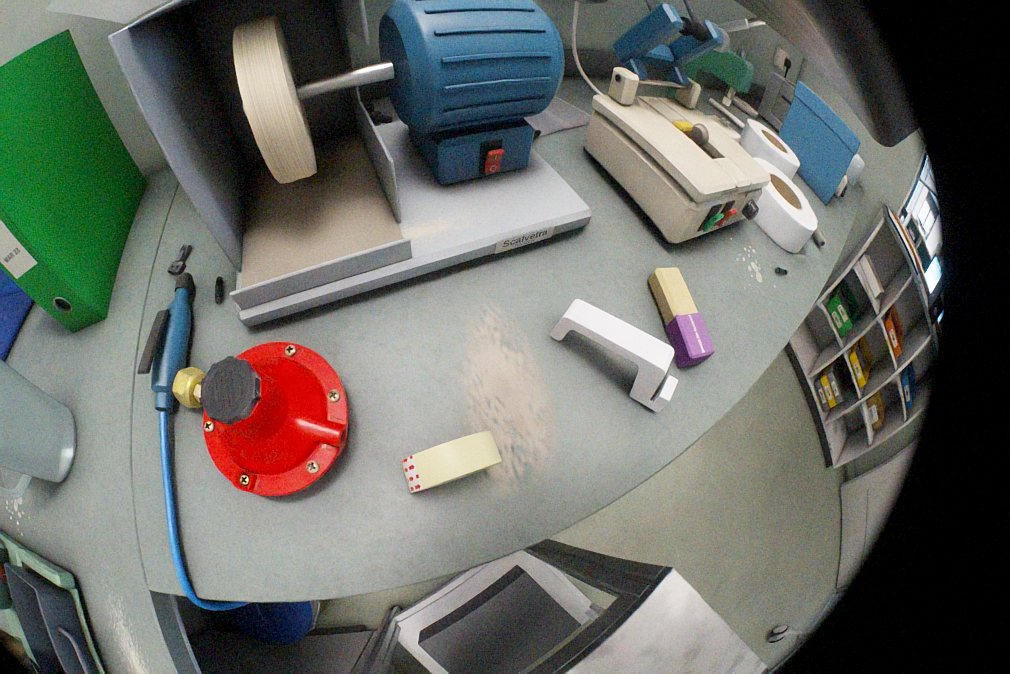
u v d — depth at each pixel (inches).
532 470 7.46
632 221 12.10
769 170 11.21
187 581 5.53
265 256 10.86
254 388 5.97
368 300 11.01
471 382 9.08
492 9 7.69
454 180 11.98
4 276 10.21
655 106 11.81
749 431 30.94
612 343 7.62
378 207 11.70
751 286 9.47
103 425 8.61
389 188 10.83
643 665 3.77
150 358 8.31
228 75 11.05
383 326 10.41
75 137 10.34
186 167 7.79
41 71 6.77
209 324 10.98
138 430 8.59
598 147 13.30
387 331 10.29
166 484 7.18
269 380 6.81
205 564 6.14
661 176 10.09
